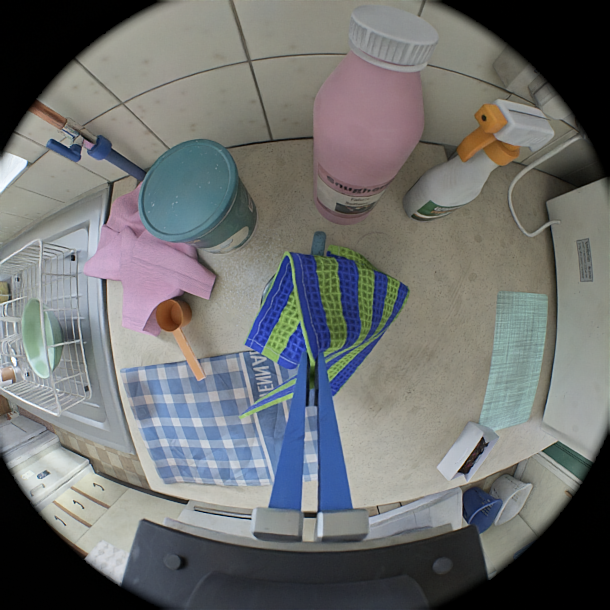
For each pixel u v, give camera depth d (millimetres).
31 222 340
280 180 314
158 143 266
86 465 1292
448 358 311
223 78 176
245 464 327
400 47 61
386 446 320
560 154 206
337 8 95
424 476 319
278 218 317
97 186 324
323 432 104
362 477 324
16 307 368
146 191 199
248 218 270
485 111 90
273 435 323
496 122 88
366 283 206
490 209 297
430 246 307
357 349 280
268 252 319
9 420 1234
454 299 307
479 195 298
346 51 148
